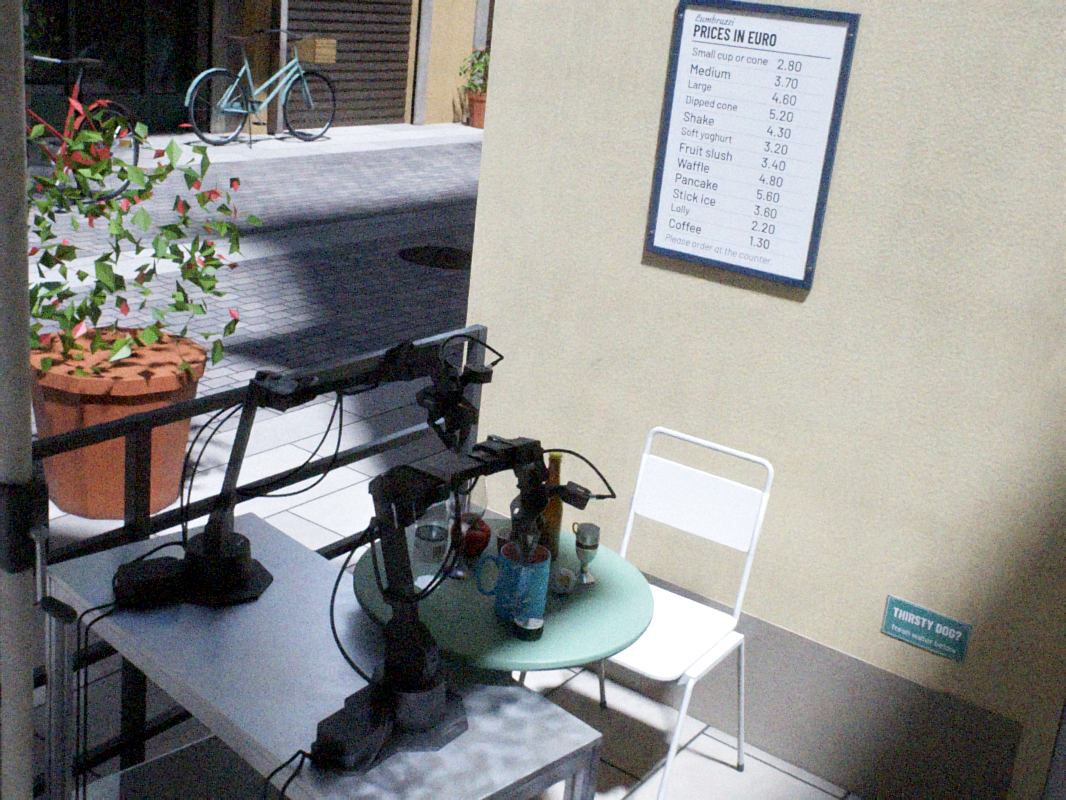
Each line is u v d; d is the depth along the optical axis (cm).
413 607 210.3
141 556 254.5
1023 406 285.9
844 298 305.7
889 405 304.0
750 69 308.6
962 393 293.3
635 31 326.0
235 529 281.9
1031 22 271.1
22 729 208.8
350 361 323.9
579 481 362.3
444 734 214.6
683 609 312.6
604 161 338.3
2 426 193.3
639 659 287.9
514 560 246.9
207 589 252.5
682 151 323.3
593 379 353.0
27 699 207.9
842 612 321.1
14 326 188.7
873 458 308.8
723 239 320.9
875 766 323.0
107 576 256.6
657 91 325.3
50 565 258.7
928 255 292.1
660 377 340.1
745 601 337.2
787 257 311.6
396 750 209.8
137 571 248.4
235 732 214.3
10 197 183.1
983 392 290.5
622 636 240.0
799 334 314.2
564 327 355.7
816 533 321.3
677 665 287.1
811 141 302.8
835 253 305.0
